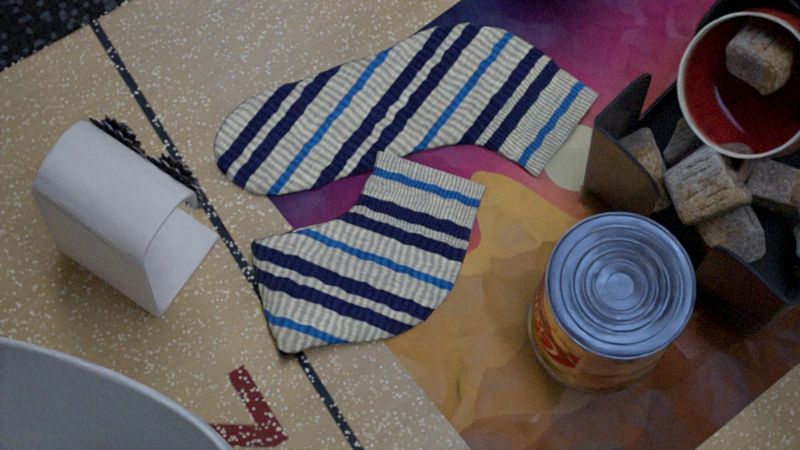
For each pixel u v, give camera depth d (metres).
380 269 1.051
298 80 1.095
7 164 1.071
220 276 1.056
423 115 1.086
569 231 0.979
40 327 1.042
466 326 1.053
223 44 1.100
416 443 1.032
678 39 1.113
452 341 1.050
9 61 1.187
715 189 1.004
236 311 1.050
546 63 1.100
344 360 1.044
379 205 1.067
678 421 1.041
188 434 0.921
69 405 0.965
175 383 1.036
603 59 1.107
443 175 1.075
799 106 1.026
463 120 1.086
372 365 1.044
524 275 1.064
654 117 1.093
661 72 1.106
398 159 1.074
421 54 1.098
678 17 1.118
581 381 1.023
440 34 1.102
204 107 1.087
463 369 1.045
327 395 1.038
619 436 1.037
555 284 0.971
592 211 1.077
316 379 1.040
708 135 1.019
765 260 1.069
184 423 0.891
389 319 1.046
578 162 1.086
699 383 1.049
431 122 1.085
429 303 1.051
